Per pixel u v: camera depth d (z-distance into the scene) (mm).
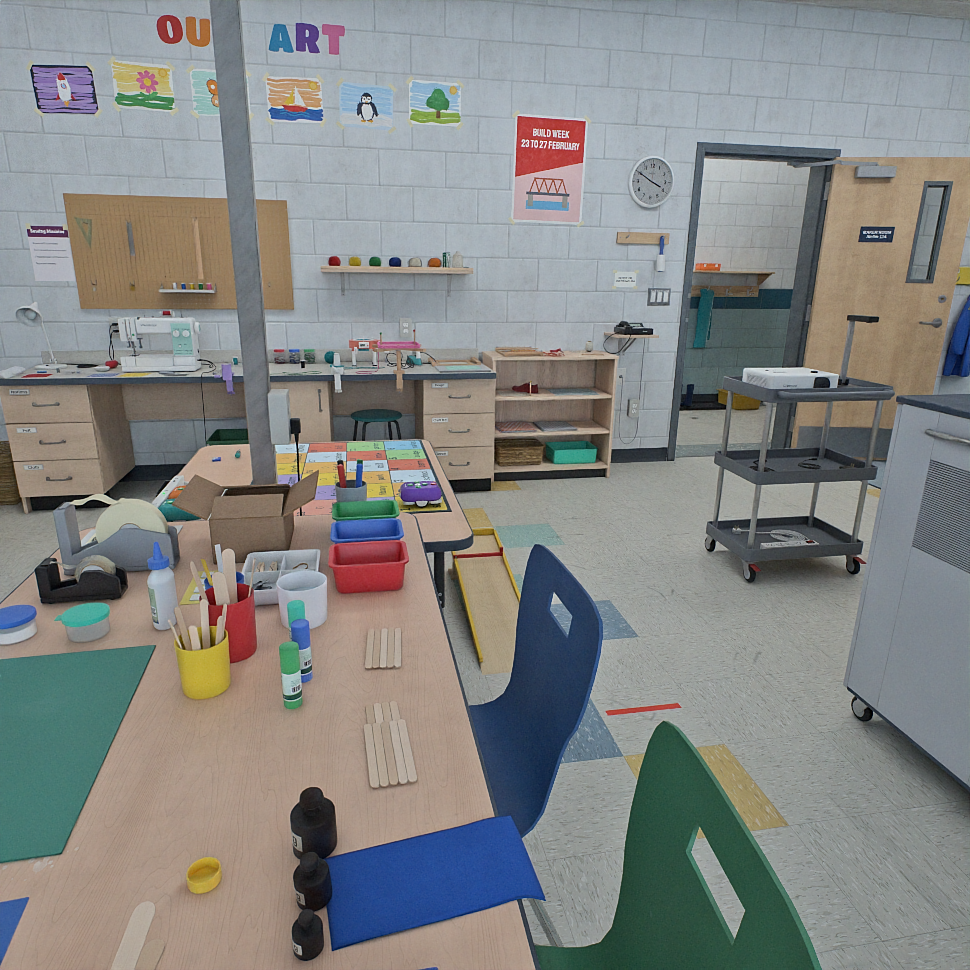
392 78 3909
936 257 4563
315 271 4136
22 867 649
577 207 4303
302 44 3780
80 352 3997
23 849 666
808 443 4996
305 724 861
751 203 6727
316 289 4171
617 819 1660
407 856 664
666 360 4715
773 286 7022
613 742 1935
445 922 600
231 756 802
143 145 3784
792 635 2531
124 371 3705
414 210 4137
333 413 4336
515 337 4476
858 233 4562
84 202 3785
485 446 4040
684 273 4557
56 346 3999
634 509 3891
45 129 3680
